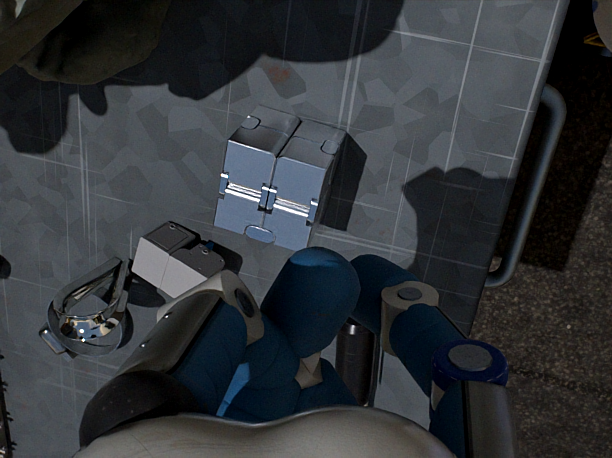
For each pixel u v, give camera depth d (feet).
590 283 4.194
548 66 0.935
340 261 0.598
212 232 1.165
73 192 1.190
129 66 0.958
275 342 0.578
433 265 1.103
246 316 0.540
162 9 0.927
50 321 1.296
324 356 1.231
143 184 1.152
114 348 1.290
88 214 1.204
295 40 0.988
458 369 0.566
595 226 4.027
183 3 0.999
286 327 0.594
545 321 4.377
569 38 3.602
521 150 0.992
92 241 1.228
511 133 0.981
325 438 0.338
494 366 0.568
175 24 1.016
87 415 0.379
